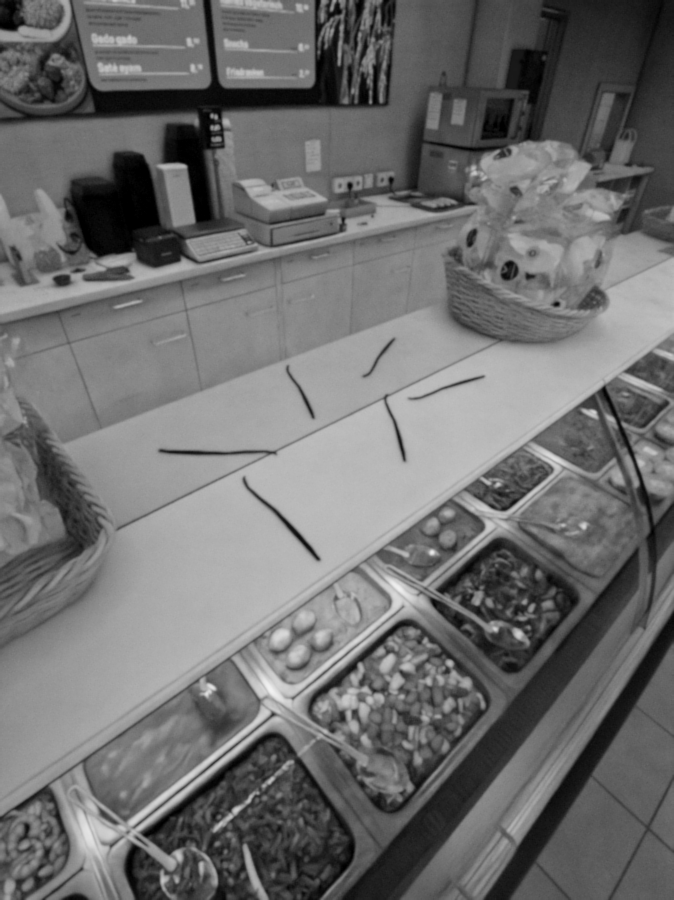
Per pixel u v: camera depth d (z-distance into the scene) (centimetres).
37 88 190.5
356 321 307.9
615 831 126.8
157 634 47.3
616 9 415.7
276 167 282.6
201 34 218.8
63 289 190.8
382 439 73.0
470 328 104.8
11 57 180.1
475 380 87.4
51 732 39.8
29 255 205.9
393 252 297.8
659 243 166.5
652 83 493.0
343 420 76.5
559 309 91.3
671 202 526.2
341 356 93.1
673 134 498.3
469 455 70.5
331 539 57.5
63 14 183.4
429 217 299.5
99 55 197.9
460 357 94.2
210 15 217.4
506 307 93.6
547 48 397.9
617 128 523.4
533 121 432.7
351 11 260.0
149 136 229.7
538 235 89.4
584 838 125.6
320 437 72.9
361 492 63.9
